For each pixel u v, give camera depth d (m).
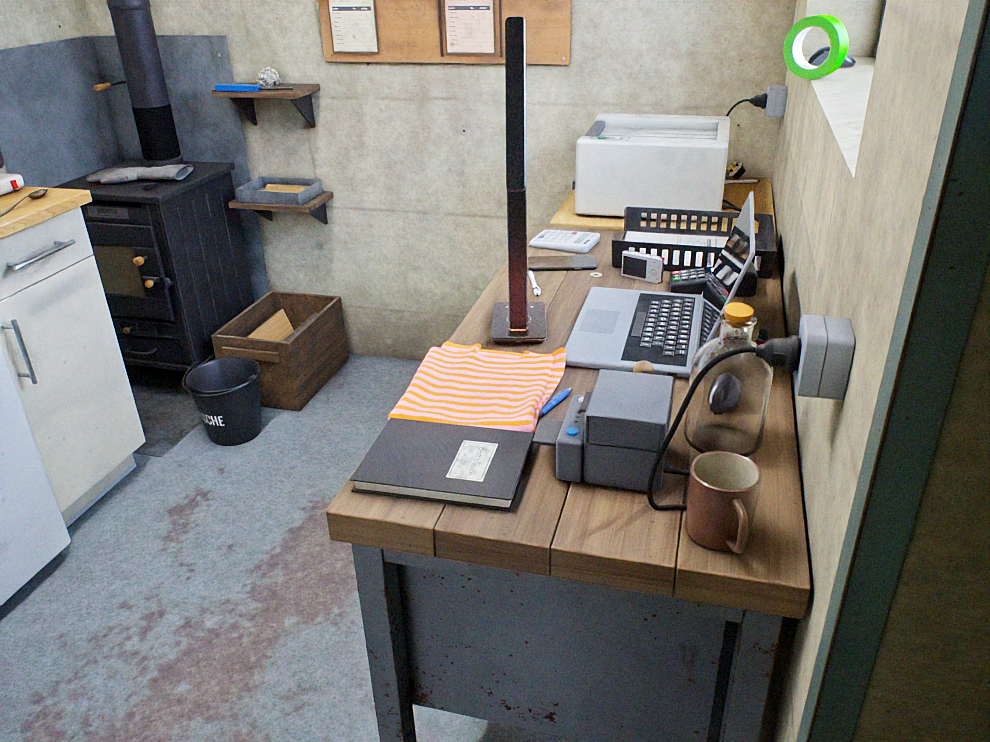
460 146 2.609
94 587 2.005
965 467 0.654
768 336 1.457
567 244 1.862
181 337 2.677
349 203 2.811
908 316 0.611
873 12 1.797
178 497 2.325
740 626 0.992
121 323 2.718
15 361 1.913
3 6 2.413
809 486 1.029
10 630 1.884
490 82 2.487
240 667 1.773
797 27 1.558
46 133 2.606
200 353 2.729
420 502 1.050
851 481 0.771
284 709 1.673
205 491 2.348
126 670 1.772
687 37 2.283
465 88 2.516
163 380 2.948
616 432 1.018
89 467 2.189
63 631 1.878
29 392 1.964
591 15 2.322
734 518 0.925
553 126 2.500
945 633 0.735
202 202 2.652
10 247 1.866
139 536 2.175
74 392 2.107
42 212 1.895
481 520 1.016
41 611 1.936
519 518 1.017
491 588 1.124
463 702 1.257
